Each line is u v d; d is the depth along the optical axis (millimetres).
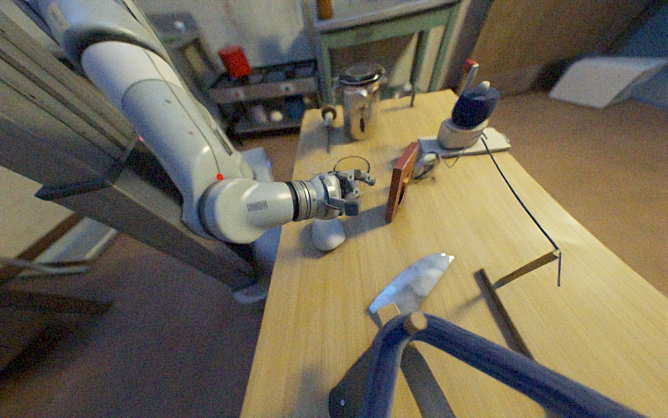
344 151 645
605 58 1761
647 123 1613
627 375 276
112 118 511
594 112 1776
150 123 195
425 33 1877
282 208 234
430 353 300
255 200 216
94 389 1016
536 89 2095
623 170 1389
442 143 554
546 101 1976
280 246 449
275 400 291
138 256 1462
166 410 922
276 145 2179
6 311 1107
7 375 1121
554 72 1993
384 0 1565
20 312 1093
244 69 1820
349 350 313
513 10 1664
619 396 266
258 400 294
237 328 1072
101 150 450
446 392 275
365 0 1690
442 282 358
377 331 324
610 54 1968
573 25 1761
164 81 207
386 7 1413
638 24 1839
